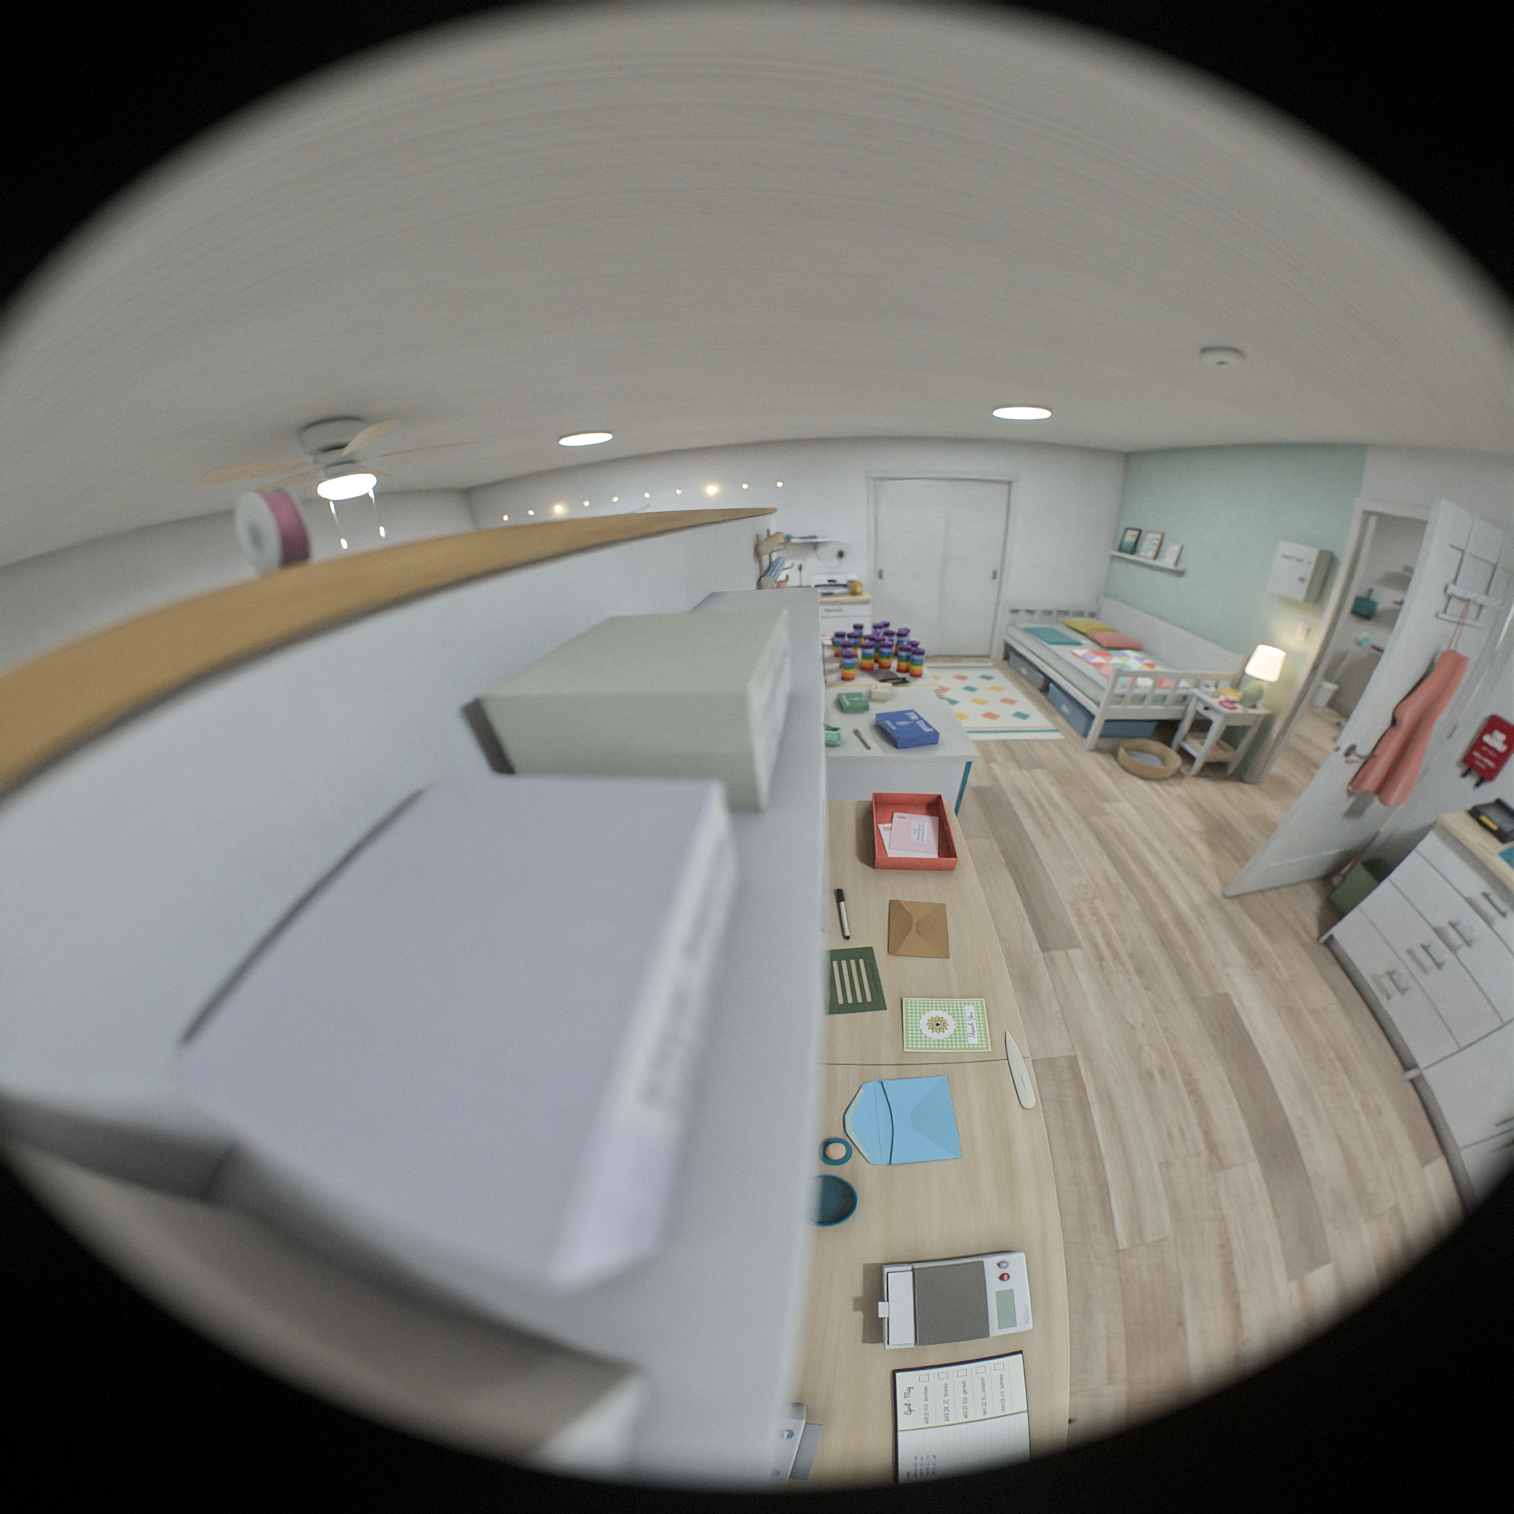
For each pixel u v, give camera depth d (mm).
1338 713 2896
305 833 151
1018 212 392
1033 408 1910
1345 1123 531
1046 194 321
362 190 199
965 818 2310
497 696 232
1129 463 3041
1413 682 852
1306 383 729
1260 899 1494
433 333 740
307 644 154
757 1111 114
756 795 250
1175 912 1560
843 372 1556
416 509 3292
